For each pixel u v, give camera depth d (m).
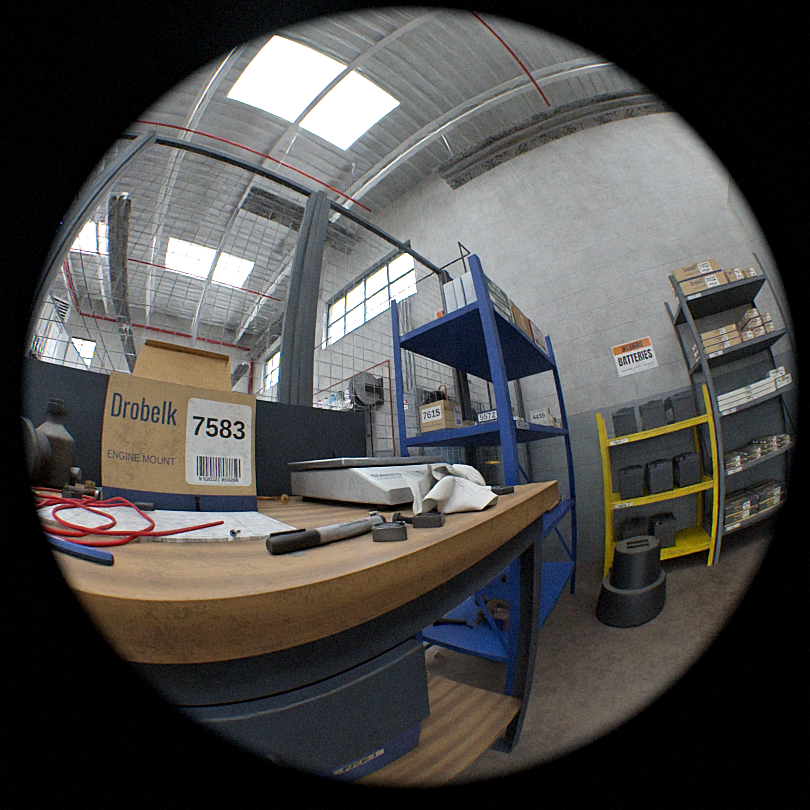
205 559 0.133
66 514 0.084
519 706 0.339
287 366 0.822
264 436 0.682
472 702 0.399
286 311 0.859
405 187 3.831
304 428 0.781
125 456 0.240
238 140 2.250
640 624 0.660
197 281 5.015
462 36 1.080
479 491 0.347
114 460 0.223
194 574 0.104
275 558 0.163
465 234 2.980
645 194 1.486
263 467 0.658
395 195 3.973
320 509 0.443
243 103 1.637
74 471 0.193
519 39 0.947
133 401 0.265
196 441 0.337
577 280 2.058
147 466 0.266
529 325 1.388
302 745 0.068
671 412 1.234
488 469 2.459
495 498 0.356
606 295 1.871
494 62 1.457
